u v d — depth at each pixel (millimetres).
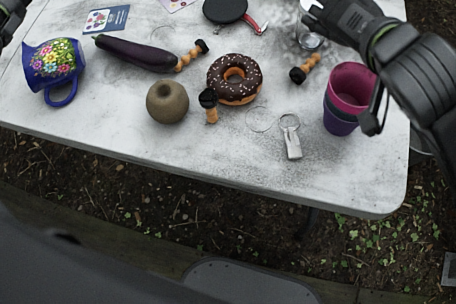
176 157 601
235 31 701
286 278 971
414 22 1629
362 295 1156
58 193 1384
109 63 692
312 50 672
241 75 636
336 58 661
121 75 678
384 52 293
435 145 297
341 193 559
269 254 1244
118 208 1344
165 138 617
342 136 597
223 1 702
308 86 640
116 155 633
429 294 1126
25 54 598
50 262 120
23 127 654
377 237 1231
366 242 1227
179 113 589
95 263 126
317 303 935
